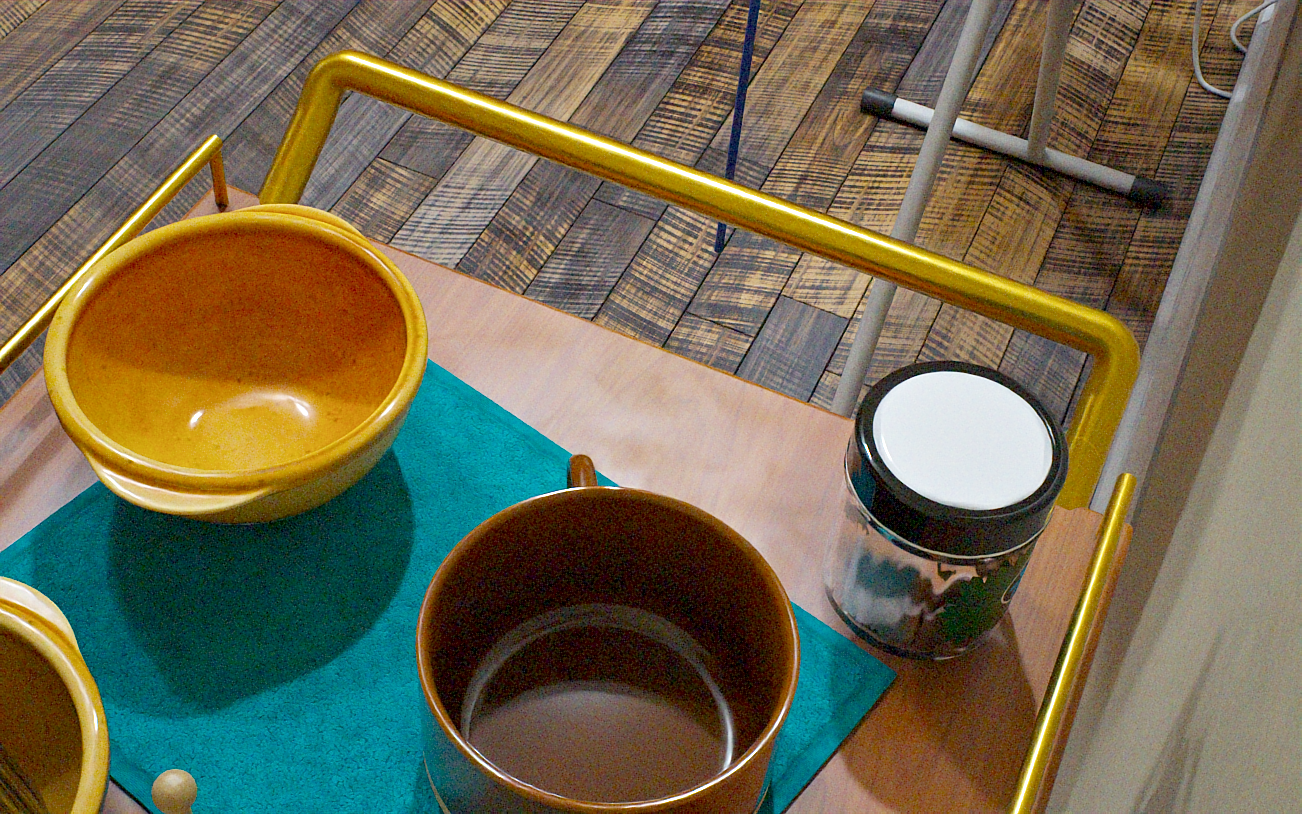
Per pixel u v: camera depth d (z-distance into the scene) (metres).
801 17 2.205
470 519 0.665
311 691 0.610
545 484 0.679
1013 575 0.608
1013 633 0.652
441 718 0.524
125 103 1.994
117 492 0.582
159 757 0.588
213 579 0.638
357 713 0.605
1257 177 1.595
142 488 0.584
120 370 0.663
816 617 0.650
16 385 1.703
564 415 0.707
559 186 1.957
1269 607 0.654
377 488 0.672
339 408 0.681
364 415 0.672
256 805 0.579
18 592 0.556
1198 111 2.140
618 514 0.593
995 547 0.580
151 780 0.582
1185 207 2.017
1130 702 0.987
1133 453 1.533
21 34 2.062
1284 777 0.516
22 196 1.879
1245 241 1.445
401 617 0.633
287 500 0.604
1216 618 0.779
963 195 2.001
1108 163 2.060
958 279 0.713
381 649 0.624
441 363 0.720
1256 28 2.248
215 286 0.685
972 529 0.570
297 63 2.066
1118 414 0.701
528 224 1.912
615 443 0.699
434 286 0.750
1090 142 2.083
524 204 1.933
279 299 0.691
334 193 1.921
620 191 1.959
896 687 0.632
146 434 0.661
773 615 0.567
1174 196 2.029
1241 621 0.706
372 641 0.625
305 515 0.660
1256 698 0.609
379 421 0.607
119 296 0.658
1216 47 2.232
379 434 0.606
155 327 0.676
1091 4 2.274
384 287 0.660
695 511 0.584
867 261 0.722
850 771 0.608
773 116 2.069
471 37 2.125
